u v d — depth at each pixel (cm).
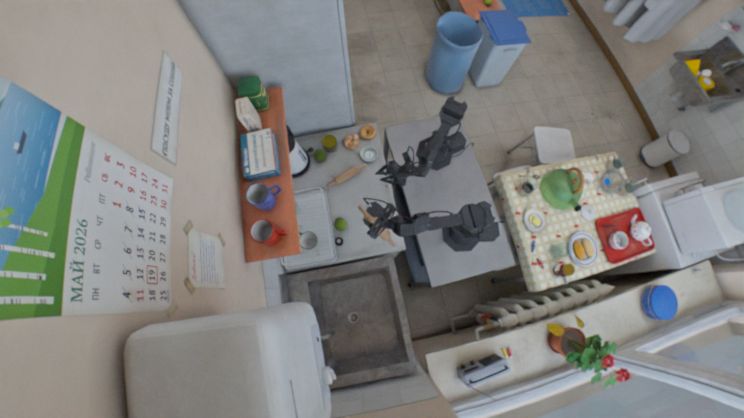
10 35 28.9
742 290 121.4
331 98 133.8
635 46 248.1
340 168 151.9
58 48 34.9
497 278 209.0
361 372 122.1
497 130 255.8
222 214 84.6
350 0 309.3
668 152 218.7
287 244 95.9
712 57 182.8
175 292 55.2
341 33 99.4
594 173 163.1
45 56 32.8
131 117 50.6
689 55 183.4
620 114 262.8
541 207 156.8
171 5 69.3
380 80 272.9
